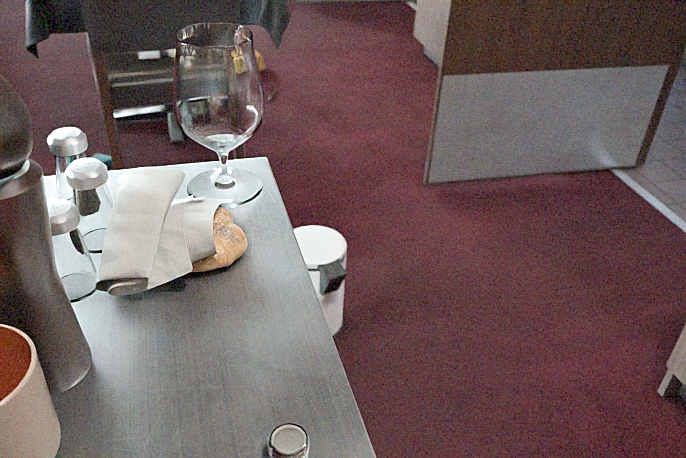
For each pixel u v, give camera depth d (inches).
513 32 85.65
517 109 92.68
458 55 85.71
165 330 19.92
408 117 117.40
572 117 95.73
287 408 17.66
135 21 74.11
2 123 13.50
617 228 90.20
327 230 67.54
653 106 98.05
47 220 15.68
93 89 121.42
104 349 19.15
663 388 64.76
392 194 95.02
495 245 85.51
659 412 63.41
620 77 93.63
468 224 89.35
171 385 18.14
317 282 64.36
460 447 59.00
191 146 104.52
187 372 18.56
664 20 89.94
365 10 171.79
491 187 97.98
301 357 19.24
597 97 94.71
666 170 105.00
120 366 18.63
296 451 15.81
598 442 60.14
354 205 92.07
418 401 63.20
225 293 21.47
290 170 99.52
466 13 82.59
